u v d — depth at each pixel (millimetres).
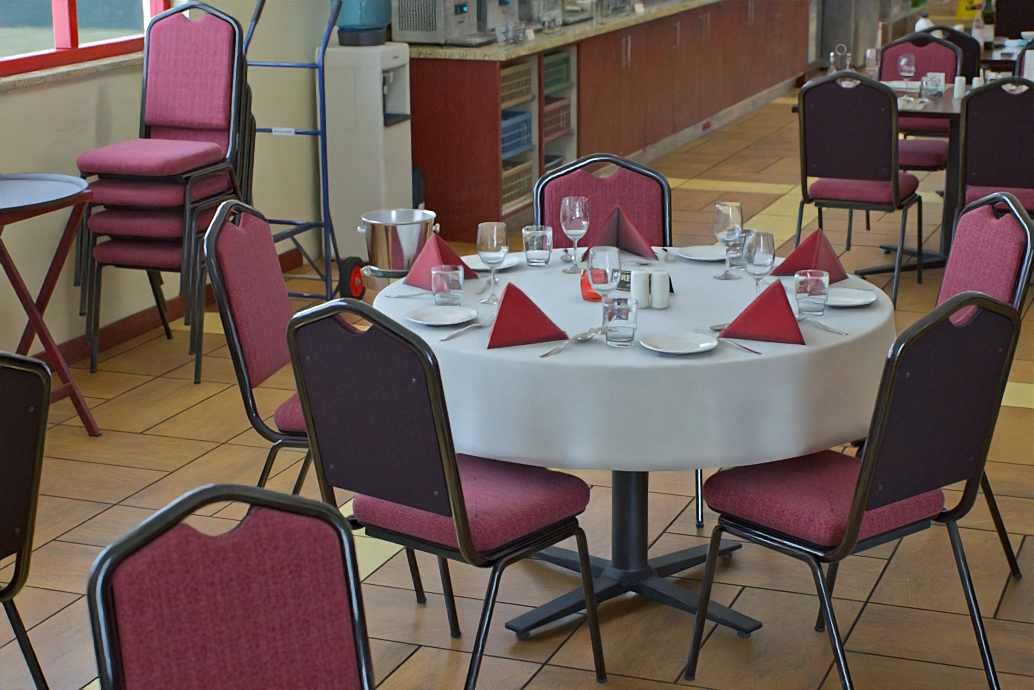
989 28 9881
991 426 3932
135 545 2539
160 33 6813
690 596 4556
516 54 8749
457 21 8974
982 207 4819
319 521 2680
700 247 5002
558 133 9634
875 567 4863
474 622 4540
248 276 4712
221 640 2582
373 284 5245
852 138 7483
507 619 4556
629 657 4335
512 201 9114
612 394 3936
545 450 4000
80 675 4267
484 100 8732
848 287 4602
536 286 4644
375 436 3800
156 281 7083
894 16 18028
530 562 4919
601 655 4173
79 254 6600
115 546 2528
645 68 10741
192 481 5579
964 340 3741
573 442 3974
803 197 7684
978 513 5250
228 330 4615
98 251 6604
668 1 11361
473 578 4815
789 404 4009
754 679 4214
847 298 4459
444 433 3665
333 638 2673
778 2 13522
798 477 4072
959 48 9265
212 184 6631
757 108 13475
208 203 6561
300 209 8444
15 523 3563
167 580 2544
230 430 6069
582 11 10737
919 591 4703
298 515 2666
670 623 4523
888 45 8915
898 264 7566
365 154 8337
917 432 3772
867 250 8690
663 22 10988
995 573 4815
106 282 7053
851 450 5809
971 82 9324
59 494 5477
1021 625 4492
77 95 6780
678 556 4811
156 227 6462
